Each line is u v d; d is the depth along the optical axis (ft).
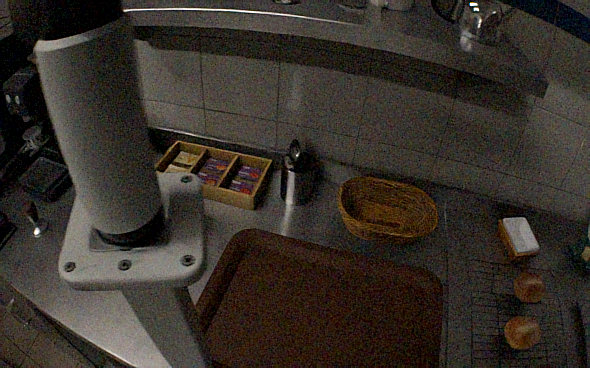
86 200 0.348
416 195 2.632
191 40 2.580
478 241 2.503
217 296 2.040
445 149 2.548
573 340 1.660
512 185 2.527
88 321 1.805
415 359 1.757
